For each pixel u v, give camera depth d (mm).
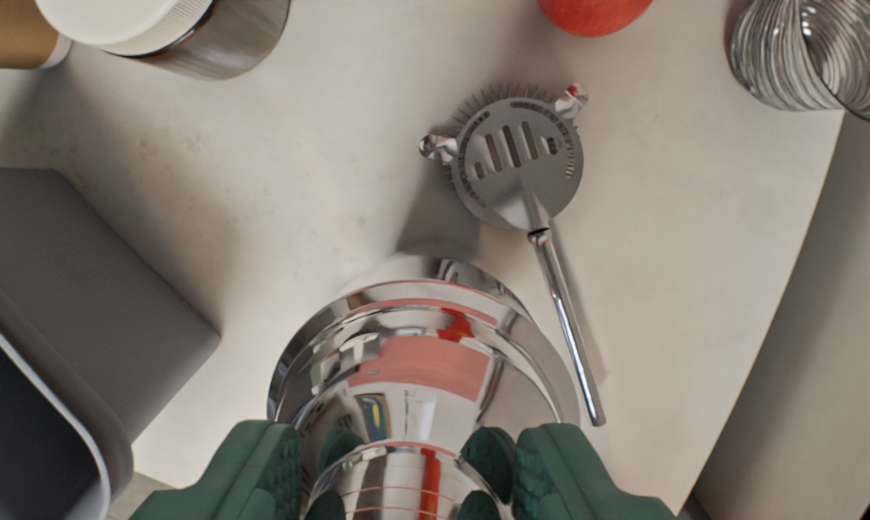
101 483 157
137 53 187
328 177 267
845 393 218
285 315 283
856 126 256
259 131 266
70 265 223
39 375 156
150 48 184
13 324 158
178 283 286
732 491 280
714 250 255
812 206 246
